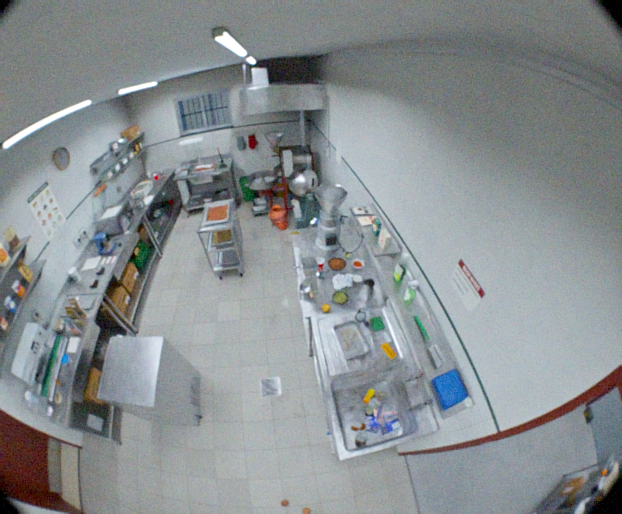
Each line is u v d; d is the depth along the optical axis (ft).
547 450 3.296
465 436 2.596
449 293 3.415
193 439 5.553
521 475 3.106
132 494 3.423
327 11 1.725
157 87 10.254
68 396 3.511
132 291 9.166
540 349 1.584
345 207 8.989
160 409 4.227
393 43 3.355
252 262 11.472
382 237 4.987
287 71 11.292
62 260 6.189
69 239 6.691
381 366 4.778
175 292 10.098
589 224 1.011
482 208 2.507
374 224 5.340
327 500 4.256
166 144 12.854
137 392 4.185
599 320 0.864
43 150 4.666
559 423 3.867
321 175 12.694
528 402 1.571
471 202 2.700
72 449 3.765
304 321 8.236
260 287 10.328
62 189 6.153
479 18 0.925
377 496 4.198
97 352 6.378
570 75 0.677
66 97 2.353
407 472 4.655
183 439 5.495
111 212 8.734
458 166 2.816
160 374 4.772
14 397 2.115
